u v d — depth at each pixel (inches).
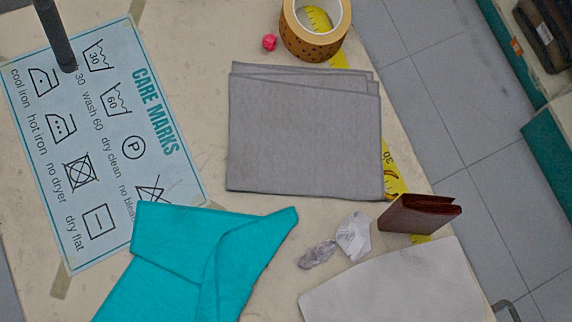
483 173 75.36
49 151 31.50
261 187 32.30
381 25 79.98
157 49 34.39
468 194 74.11
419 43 80.01
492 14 81.23
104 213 30.93
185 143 32.82
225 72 34.63
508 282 71.29
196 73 34.31
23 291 29.20
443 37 80.91
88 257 30.12
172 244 30.81
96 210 30.91
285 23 34.30
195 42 34.93
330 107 34.79
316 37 33.98
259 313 30.61
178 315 29.84
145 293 29.93
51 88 32.60
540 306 70.97
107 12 34.63
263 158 33.07
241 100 33.97
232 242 31.38
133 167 31.93
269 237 31.64
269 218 32.11
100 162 31.74
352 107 34.97
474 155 75.97
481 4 82.67
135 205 31.31
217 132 33.37
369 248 32.37
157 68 34.02
